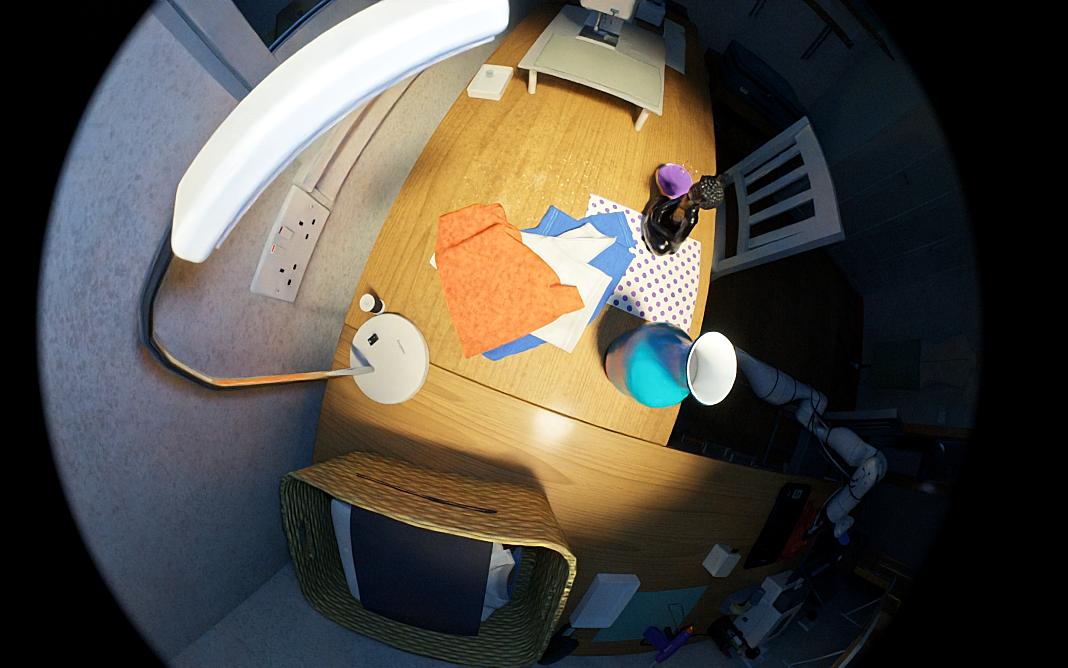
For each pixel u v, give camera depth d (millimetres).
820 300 1180
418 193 448
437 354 424
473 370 422
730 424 1127
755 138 1152
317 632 231
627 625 364
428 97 432
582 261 397
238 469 245
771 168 506
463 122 462
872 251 716
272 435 329
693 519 392
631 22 420
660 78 381
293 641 173
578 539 394
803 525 355
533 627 276
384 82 57
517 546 350
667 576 379
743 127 1089
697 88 481
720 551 356
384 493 279
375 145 371
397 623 263
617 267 422
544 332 413
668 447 410
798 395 451
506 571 296
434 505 285
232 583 166
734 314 1177
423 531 279
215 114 98
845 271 1108
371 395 401
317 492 315
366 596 259
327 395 419
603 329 426
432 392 419
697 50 506
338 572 316
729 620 332
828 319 1167
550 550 318
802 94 651
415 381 403
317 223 317
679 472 402
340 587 292
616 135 458
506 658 231
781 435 1109
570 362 422
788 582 279
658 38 404
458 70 467
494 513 293
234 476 235
